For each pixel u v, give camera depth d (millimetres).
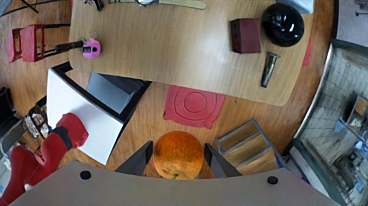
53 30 714
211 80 328
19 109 1047
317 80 1147
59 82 373
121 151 1450
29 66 796
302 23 176
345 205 398
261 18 235
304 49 292
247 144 1133
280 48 293
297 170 1301
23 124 1214
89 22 232
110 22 243
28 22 523
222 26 269
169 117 697
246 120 1320
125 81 840
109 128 486
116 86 749
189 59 302
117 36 262
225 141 1349
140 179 52
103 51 273
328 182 764
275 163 993
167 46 285
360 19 367
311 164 1089
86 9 213
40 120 889
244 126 1294
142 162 111
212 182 56
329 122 1534
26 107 1054
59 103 416
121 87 776
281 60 309
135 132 1315
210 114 701
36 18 558
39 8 514
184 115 696
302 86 1174
